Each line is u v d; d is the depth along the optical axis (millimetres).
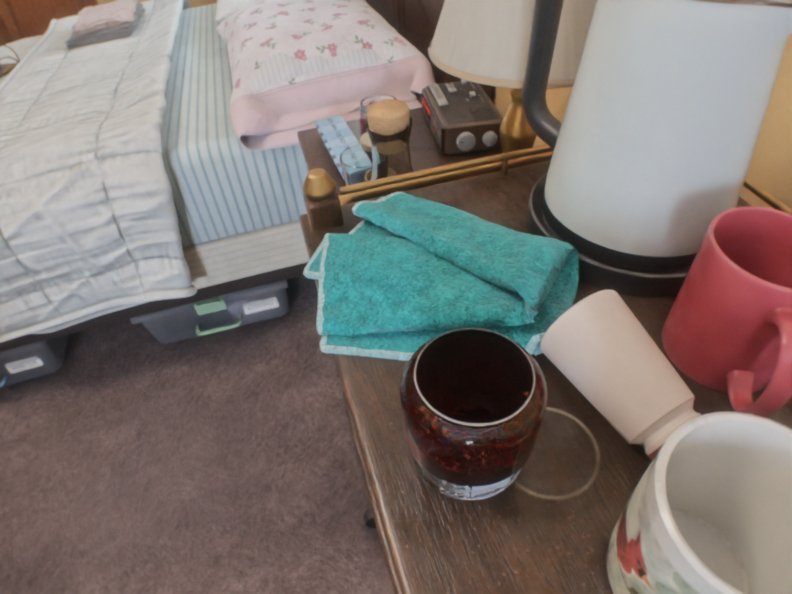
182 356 1404
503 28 494
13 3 2399
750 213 308
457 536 273
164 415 1267
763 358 292
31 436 1241
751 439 211
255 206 1145
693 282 308
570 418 320
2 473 1168
